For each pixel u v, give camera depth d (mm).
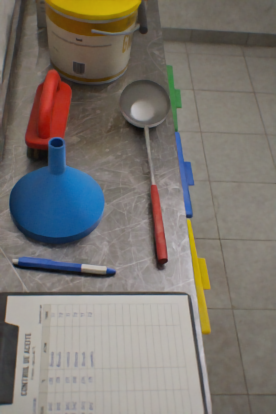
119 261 797
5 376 661
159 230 817
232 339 2084
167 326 732
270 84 3129
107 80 1050
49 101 876
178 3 3133
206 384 692
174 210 869
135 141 961
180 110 2908
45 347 697
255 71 3195
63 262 773
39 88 967
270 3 3161
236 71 3177
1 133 893
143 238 828
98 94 1032
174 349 712
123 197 876
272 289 2246
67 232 797
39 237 799
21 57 1081
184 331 730
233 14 3201
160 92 996
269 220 2480
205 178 2608
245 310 2170
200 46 3303
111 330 720
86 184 824
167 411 660
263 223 2465
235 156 2725
